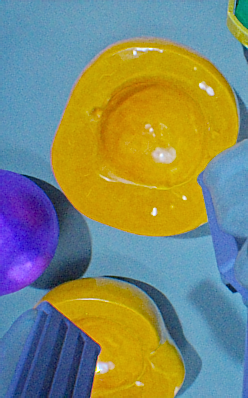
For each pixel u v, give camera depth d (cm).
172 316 24.4
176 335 24.9
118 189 18.8
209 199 9.4
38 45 19.4
